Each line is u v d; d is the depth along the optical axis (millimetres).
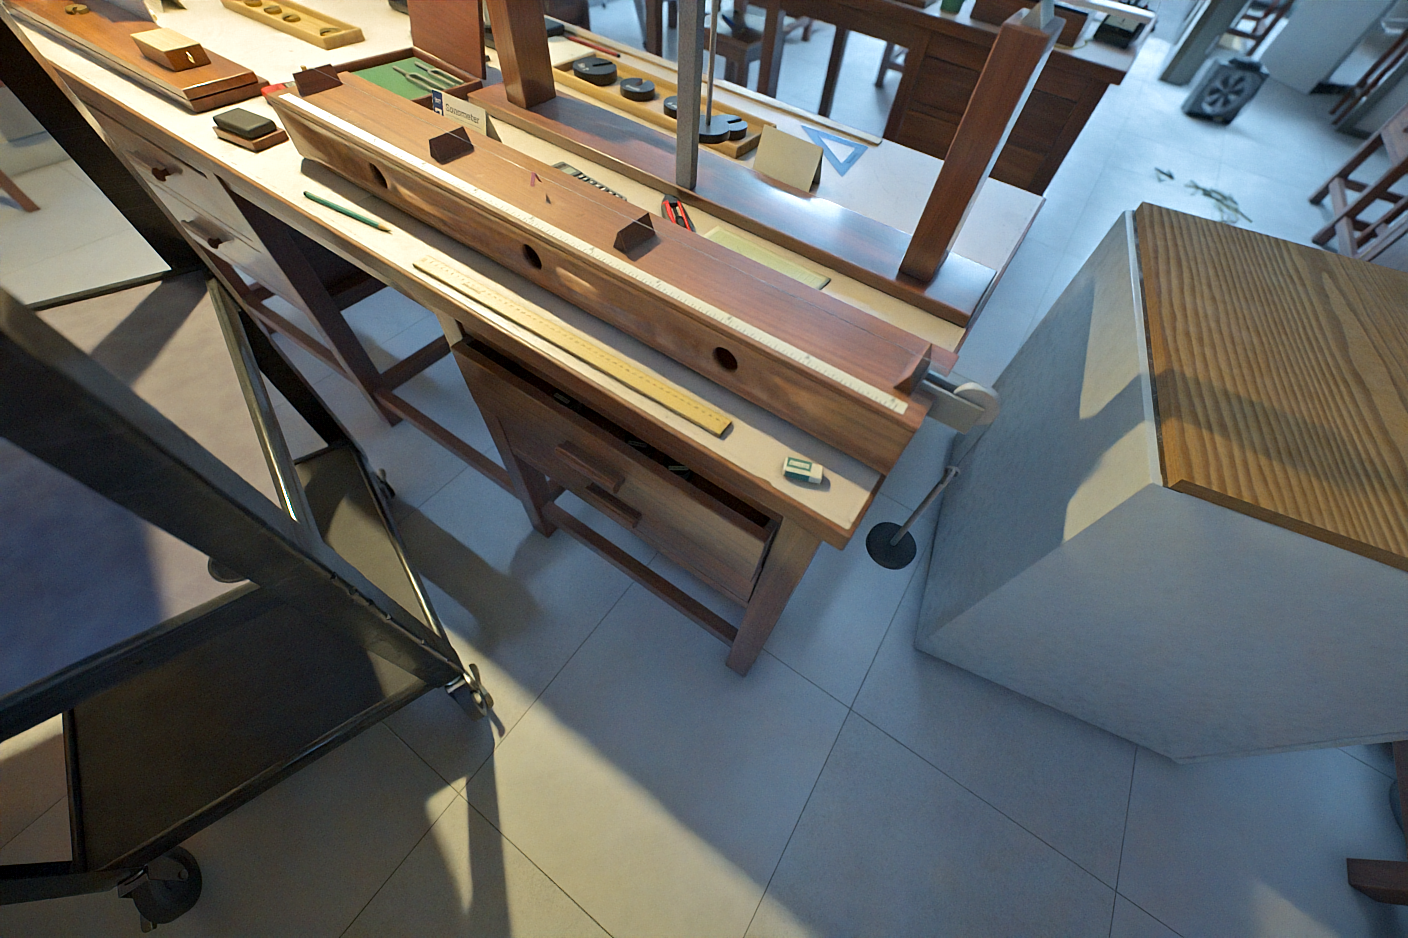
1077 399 933
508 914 930
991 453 1271
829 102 2586
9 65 618
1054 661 1060
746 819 1043
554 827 1008
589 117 951
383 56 1025
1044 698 1200
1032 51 523
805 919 963
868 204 904
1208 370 751
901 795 1091
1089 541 766
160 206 750
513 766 1059
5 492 603
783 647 1246
